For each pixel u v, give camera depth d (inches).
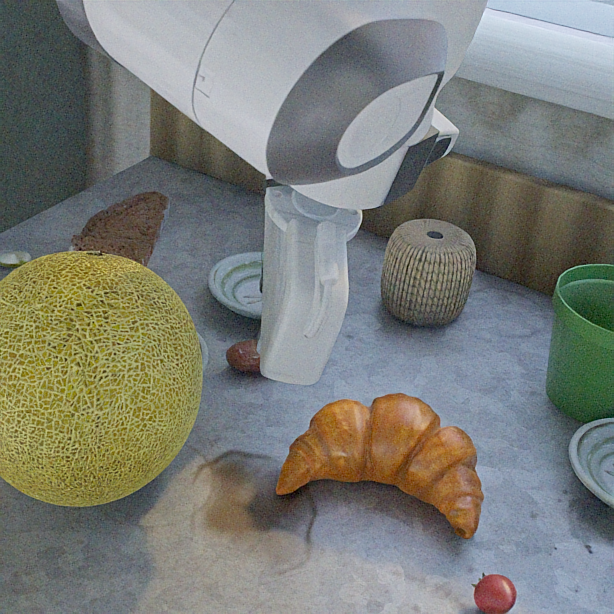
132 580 20.55
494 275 33.38
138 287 20.56
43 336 19.31
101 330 19.50
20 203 39.46
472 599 21.07
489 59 30.96
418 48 16.07
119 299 20.02
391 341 29.34
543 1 30.08
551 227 31.44
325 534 22.26
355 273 32.63
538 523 23.29
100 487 20.37
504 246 32.64
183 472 23.53
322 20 14.94
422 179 33.06
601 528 23.36
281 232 23.24
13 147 37.90
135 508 22.35
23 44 36.38
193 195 36.38
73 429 19.33
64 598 19.97
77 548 21.15
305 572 21.23
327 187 20.31
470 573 21.70
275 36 14.98
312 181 16.67
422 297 29.34
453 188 32.61
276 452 24.50
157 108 37.61
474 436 25.86
